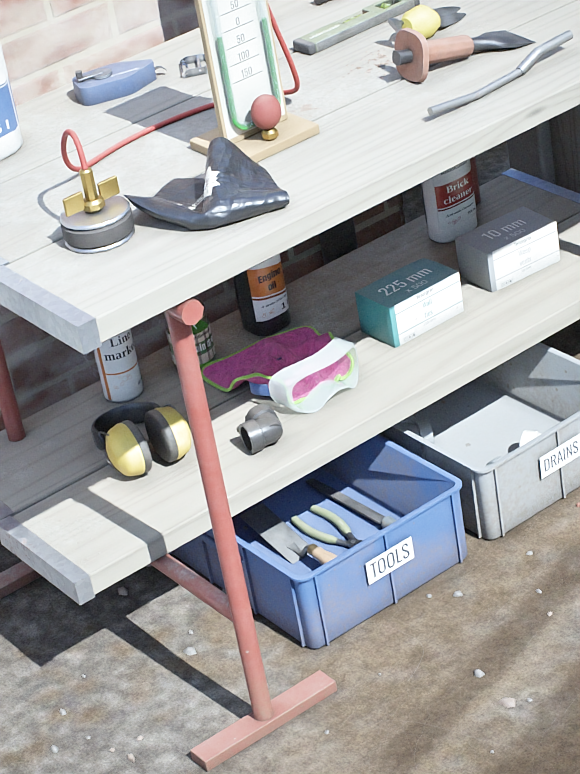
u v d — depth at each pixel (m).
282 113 2.866
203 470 2.733
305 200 2.681
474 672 2.996
